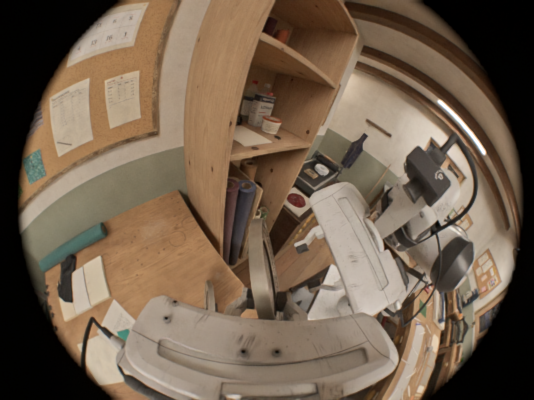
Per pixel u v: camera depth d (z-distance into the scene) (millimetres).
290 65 381
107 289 254
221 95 304
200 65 313
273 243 1416
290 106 721
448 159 1187
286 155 886
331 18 222
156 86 323
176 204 707
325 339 68
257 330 76
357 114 2188
